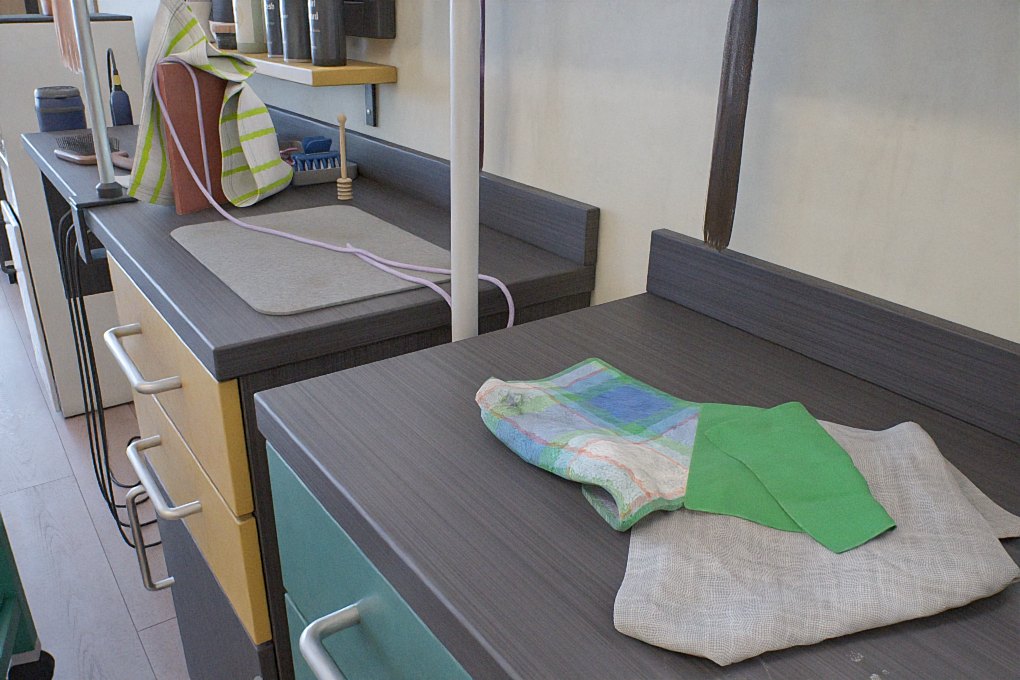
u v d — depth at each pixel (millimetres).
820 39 580
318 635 463
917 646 347
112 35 1934
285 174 1086
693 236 724
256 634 749
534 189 880
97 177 1170
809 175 614
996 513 435
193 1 1449
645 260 781
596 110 789
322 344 676
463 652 364
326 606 532
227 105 995
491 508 436
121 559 1657
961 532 389
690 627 342
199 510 816
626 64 743
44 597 1544
